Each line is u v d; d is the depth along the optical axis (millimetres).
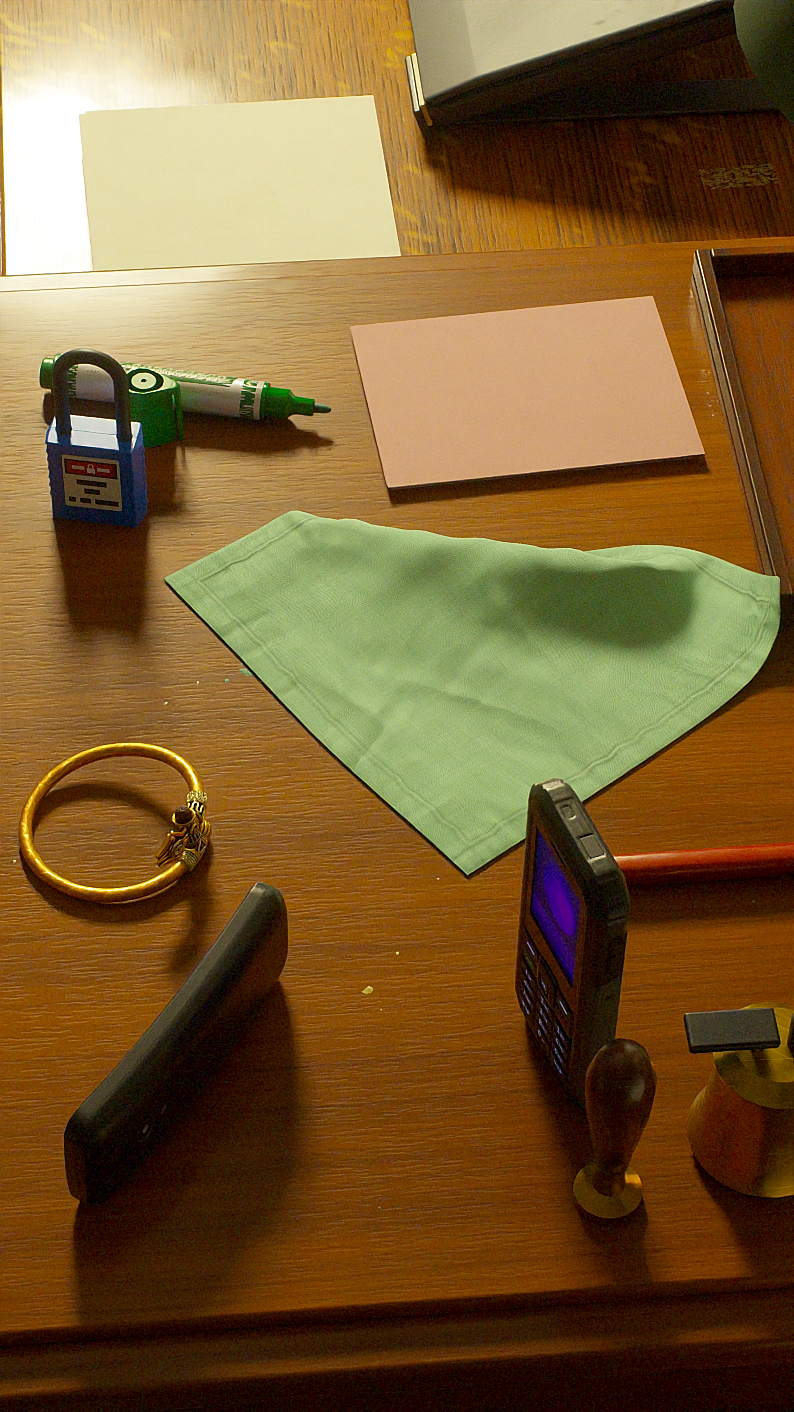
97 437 1341
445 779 1277
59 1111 1169
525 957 1168
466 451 1397
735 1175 1145
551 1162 1158
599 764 1283
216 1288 1121
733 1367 1187
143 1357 1112
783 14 839
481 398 1419
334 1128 1167
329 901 1236
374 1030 1196
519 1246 1135
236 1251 1131
